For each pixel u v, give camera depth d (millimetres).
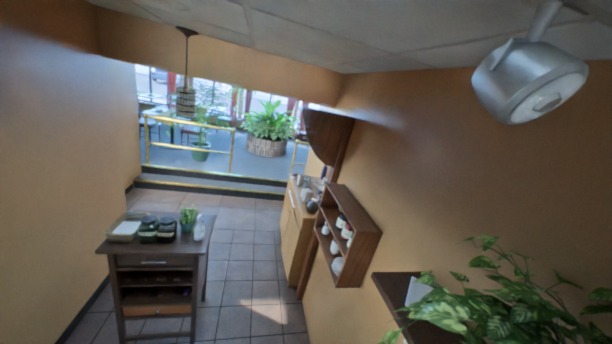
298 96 2054
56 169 1380
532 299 408
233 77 1878
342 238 1397
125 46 1645
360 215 1317
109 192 1952
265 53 1857
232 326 2007
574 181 526
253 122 5803
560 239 536
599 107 503
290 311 2264
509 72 323
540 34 322
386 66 1197
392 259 1102
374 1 486
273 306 2274
